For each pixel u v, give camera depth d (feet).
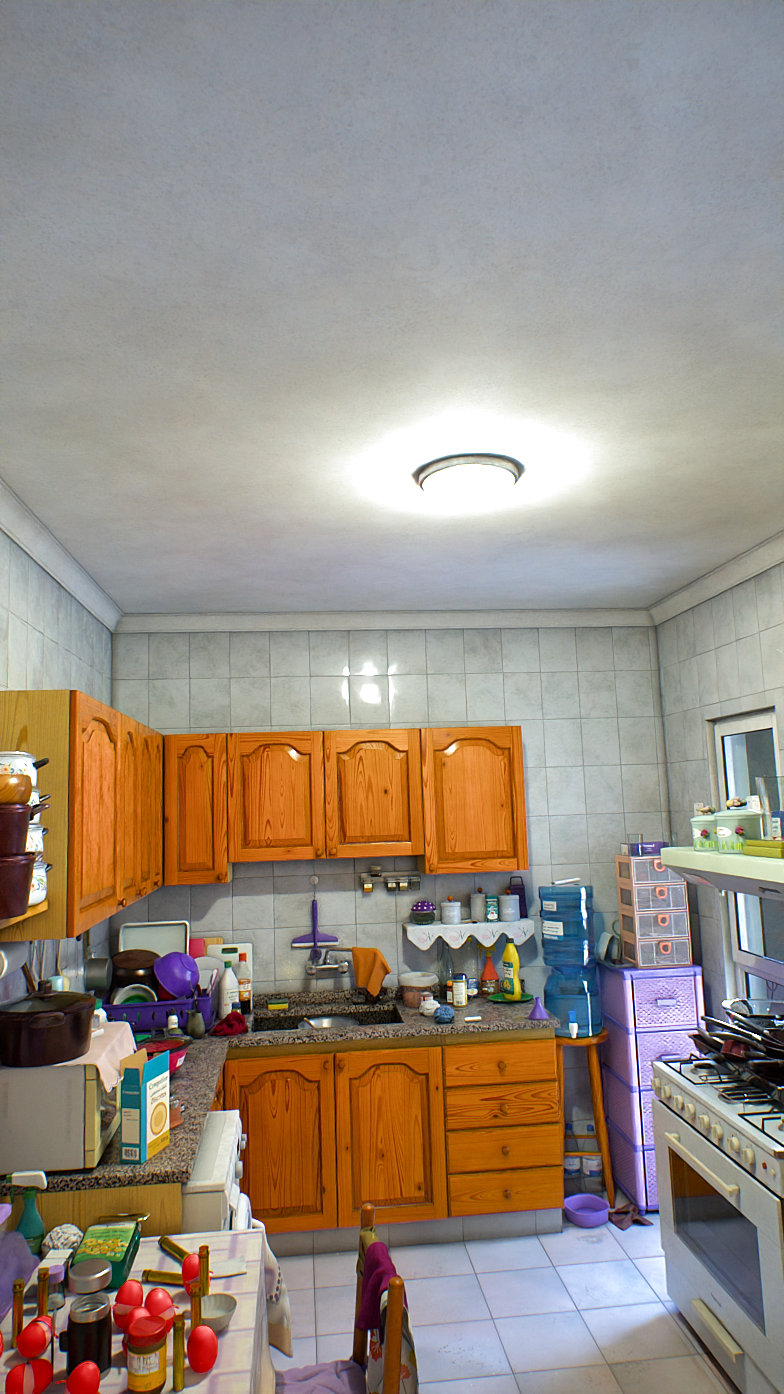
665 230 5.181
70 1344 5.801
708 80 4.099
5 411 7.211
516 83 4.079
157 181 4.635
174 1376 5.670
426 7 3.673
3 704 8.359
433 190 4.775
